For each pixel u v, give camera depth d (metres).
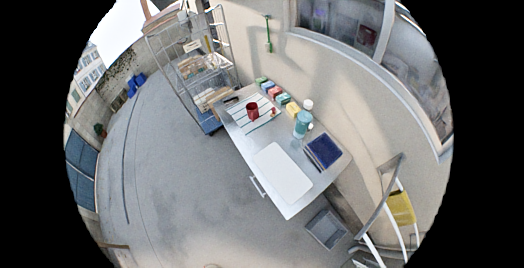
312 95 0.717
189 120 2.096
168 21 3.039
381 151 0.402
